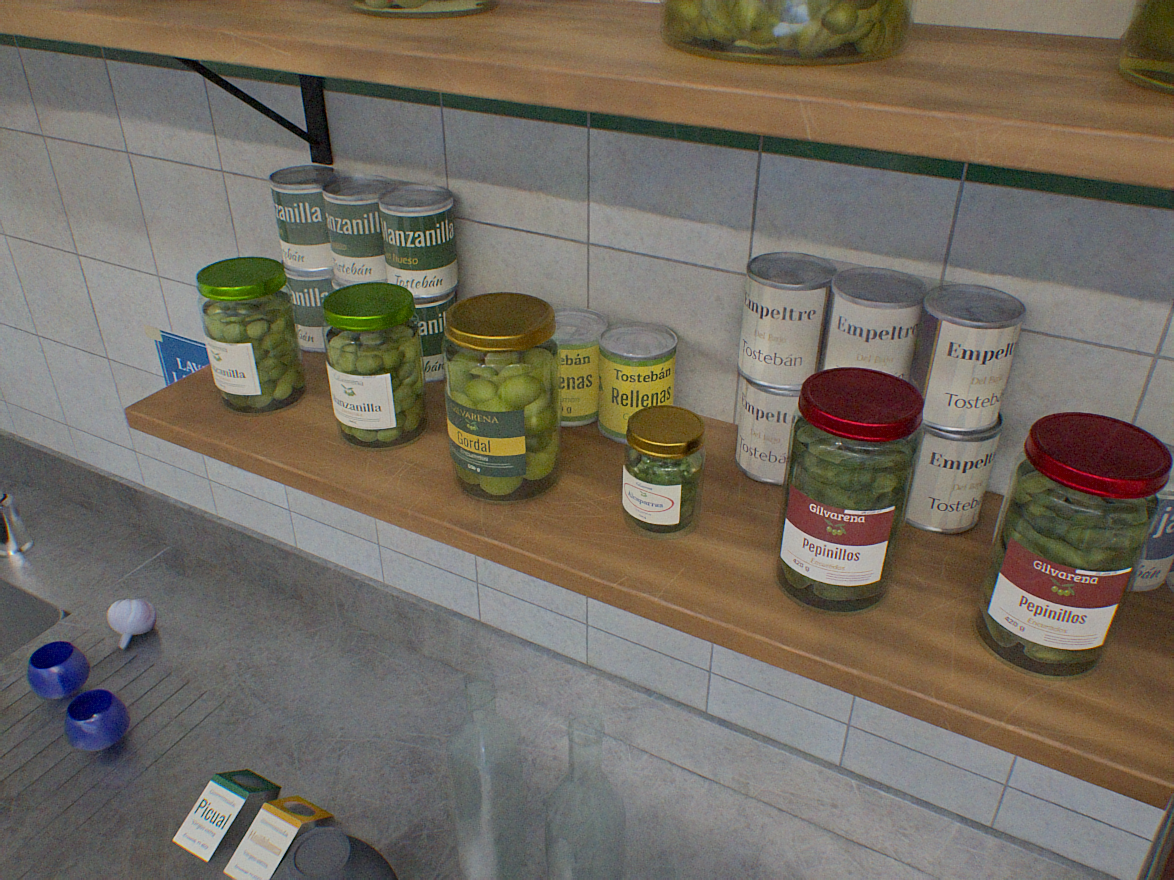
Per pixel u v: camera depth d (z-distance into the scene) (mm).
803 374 730
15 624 1435
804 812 1040
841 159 710
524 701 1190
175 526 1416
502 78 531
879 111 443
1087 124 410
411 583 1217
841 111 451
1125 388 687
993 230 681
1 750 1121
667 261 821
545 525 733
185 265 1142
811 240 750
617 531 727
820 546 619
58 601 1344
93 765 1106
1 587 1400
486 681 1215
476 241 912
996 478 767
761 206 757
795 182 735
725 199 769
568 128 808
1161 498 629
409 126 888
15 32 712
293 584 1331
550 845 1019
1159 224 629
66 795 1071
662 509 699
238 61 619
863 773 987
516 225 881
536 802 1065
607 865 999
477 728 1153
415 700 1191
